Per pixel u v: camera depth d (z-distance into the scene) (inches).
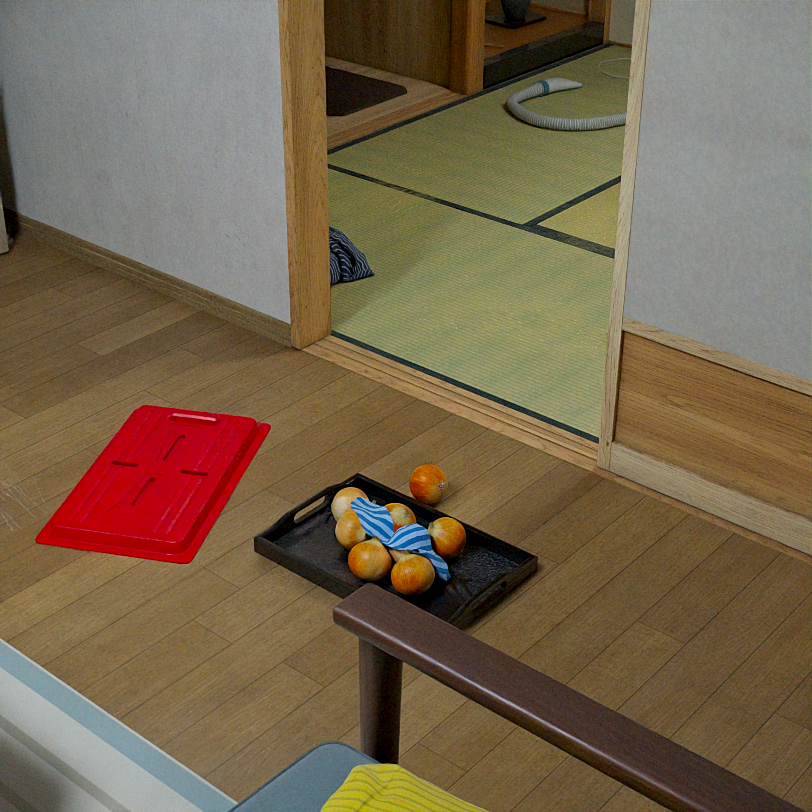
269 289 134.77
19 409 125.37
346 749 66.76
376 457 118.71
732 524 110.15
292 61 121.18
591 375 131.15
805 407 102.24
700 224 101.65
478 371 131.74
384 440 121.06
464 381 130.08
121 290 146.48
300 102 123.63
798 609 101.27
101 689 93.70
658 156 101.75
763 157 96.30
